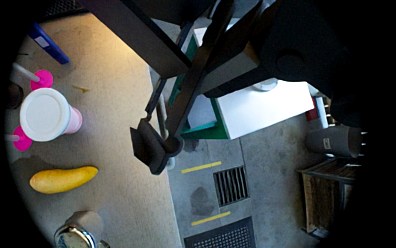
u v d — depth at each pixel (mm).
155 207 341
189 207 1229
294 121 1504
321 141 1304
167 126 53
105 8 59
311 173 1251
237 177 1329
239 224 1283
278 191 1390
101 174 328
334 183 1121
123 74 359
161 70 84
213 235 1232
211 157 1306
